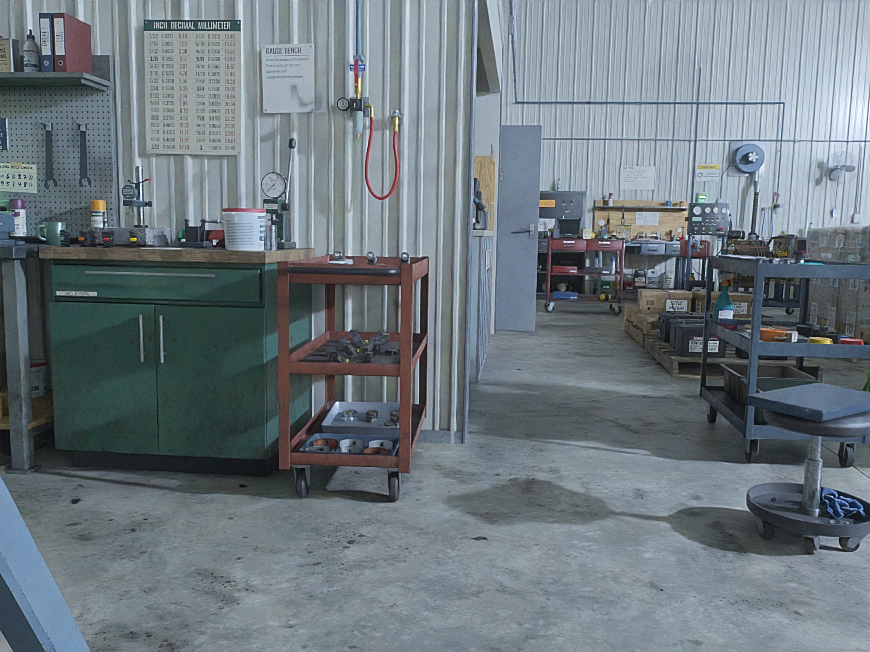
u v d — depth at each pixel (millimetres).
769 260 3306
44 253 2892
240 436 2921
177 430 2945
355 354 2972
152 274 2842
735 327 3757
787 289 9272
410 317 2601
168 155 3532
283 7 3395
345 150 3425
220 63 3433
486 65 5983
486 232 5154
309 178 3473
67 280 2917
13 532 731
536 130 7328
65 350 2953
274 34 3410
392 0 3343
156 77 3471
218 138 3476
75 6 3473
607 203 11669
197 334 2889
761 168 11386
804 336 3549
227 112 3457
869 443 3179
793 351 3169
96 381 2955
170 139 3499
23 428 2980
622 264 9254
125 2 3466
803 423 2326
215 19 3433
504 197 7447
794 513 2479
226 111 3457
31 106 3515
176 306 2884
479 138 7174
